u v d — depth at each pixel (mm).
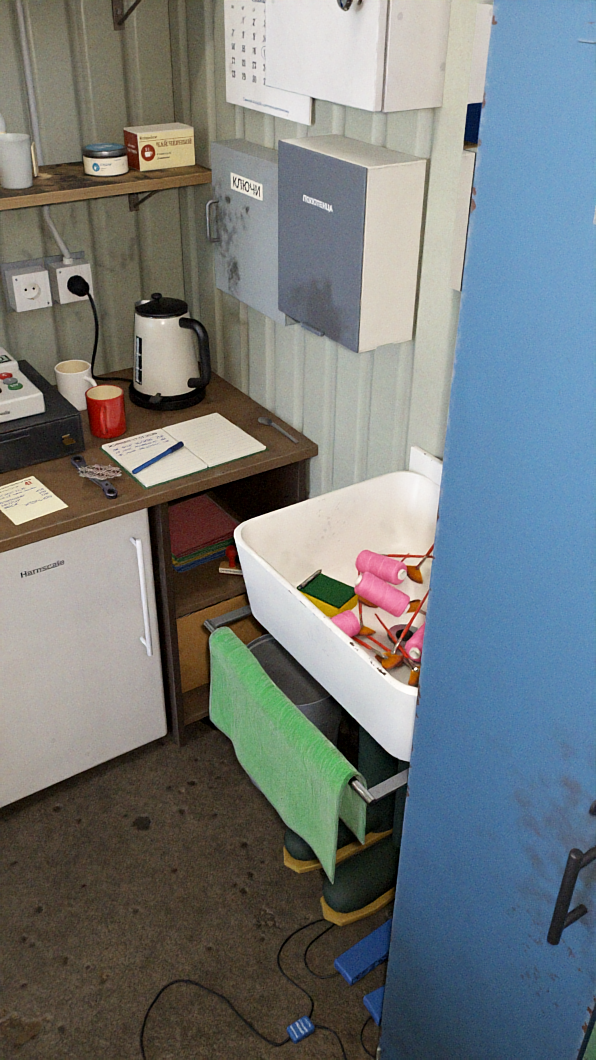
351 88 1370
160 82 2053
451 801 1057
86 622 1943
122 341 2296
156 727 2210
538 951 998
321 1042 1675
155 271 2258
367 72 1331
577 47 631
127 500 1798
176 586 2119
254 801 2134
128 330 2291
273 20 1480
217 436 2009
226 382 2269
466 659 950
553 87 657
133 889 1935
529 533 815
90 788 2160
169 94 2077
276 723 1420
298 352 1971
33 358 2187
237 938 1845
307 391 1976
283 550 1616
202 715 2250
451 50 1358
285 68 1491
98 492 1822
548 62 654
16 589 1808
